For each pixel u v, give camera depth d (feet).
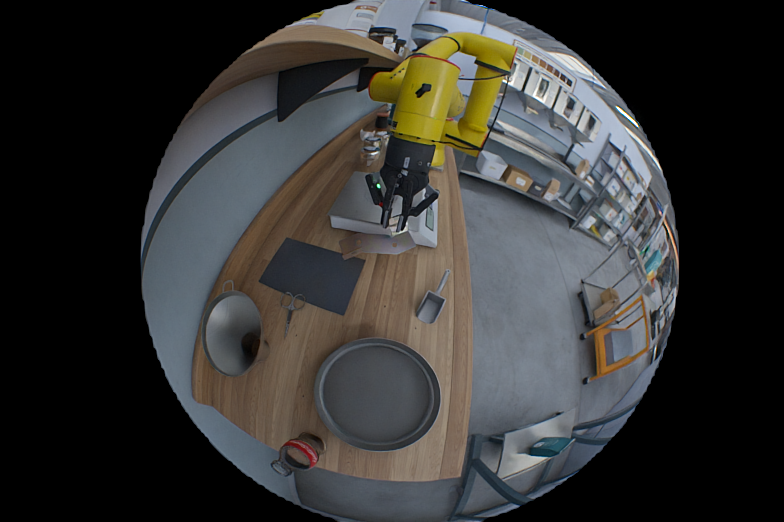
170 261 0.409
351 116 2.585
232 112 0.527
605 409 2.418
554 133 5.459
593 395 2.924
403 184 1.031
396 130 0.792
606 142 4.273
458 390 1.044
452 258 1.650
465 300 1.438
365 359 1.075
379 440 0.761
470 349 1.221
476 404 2.949
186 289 0.569
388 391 0.954
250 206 1.160
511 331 3.987
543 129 5.518
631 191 4.449
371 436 0.769
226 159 0.713
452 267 1.595
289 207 1.663
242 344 0.817
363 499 1.296
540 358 3.654
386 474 0.631
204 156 0.494
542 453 1.364
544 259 5.692
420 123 0.740
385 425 0.853
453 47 0.903
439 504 1.316
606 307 3.653
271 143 1.129
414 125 0.748
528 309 4.416
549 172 7.084
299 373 0.927
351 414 0.830
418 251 1.625
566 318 4.456
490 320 4.073
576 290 5.219
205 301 0.764
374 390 0.943
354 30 0.318
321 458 0.618
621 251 9.295
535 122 5.396
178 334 0.425
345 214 1.473
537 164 6.962
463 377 1.100
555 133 5.438
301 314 1.144
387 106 4.306
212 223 0.774
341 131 2.469
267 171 1.236
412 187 1.030
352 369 0.990
